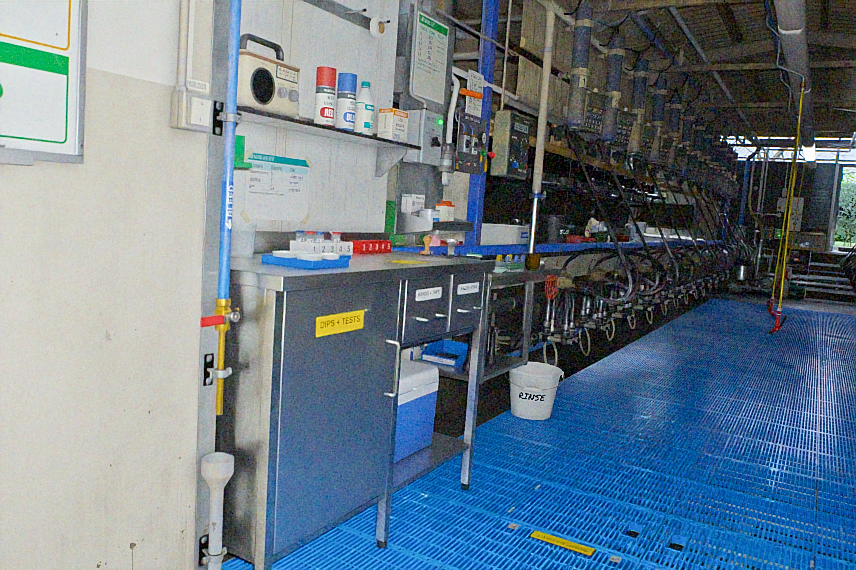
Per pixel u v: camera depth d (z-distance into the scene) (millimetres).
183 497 1570
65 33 1189
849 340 7205
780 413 4066
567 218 5047
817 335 7341
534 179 3948
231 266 1665
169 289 1469
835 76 9397
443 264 2192
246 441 1626
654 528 2424
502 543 2194
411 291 2064
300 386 1663
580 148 10070
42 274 1220
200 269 1537
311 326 1673
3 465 1196
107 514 1396
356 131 2415
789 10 3480
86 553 1363
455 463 2896
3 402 1184
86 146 1264
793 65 4610
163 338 1470
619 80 4793
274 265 1766
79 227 1272
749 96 10896
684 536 2325
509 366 3276
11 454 1207
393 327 2000
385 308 1951
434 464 2345
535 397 3530
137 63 1335
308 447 1719
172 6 1387
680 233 14287
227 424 1657
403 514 2356
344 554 2067
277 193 2212
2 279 1159
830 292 11119
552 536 2262
